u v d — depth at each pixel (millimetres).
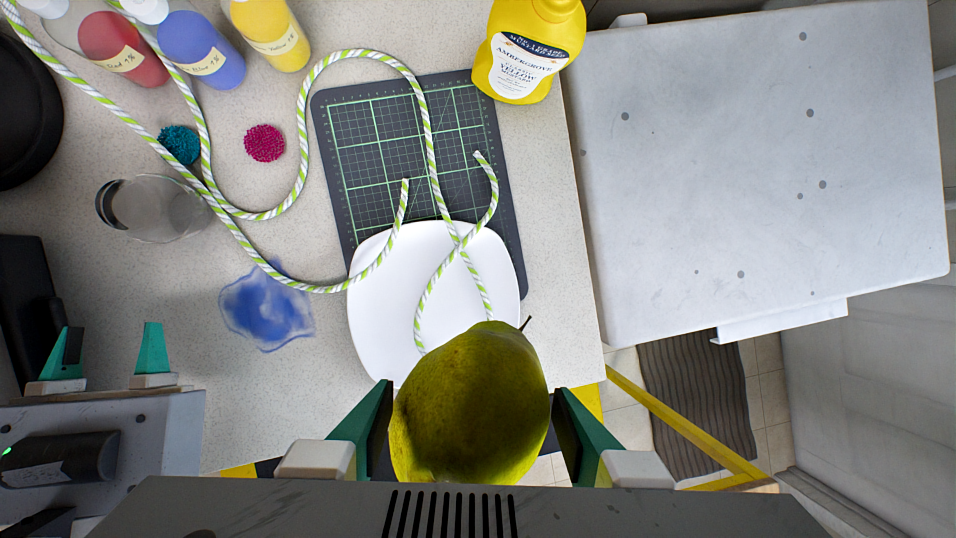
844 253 622
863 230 625
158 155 439
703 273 591
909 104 624
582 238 511
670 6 746
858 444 1341
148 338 330
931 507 1160
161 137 434
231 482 76
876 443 1279
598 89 554
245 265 457
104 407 304
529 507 76
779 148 597
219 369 460
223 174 449
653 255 579
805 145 603
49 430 298
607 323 583
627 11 736
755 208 597
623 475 92
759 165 594
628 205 570
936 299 1052
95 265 437
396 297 472
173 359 452
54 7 315
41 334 394
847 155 614
